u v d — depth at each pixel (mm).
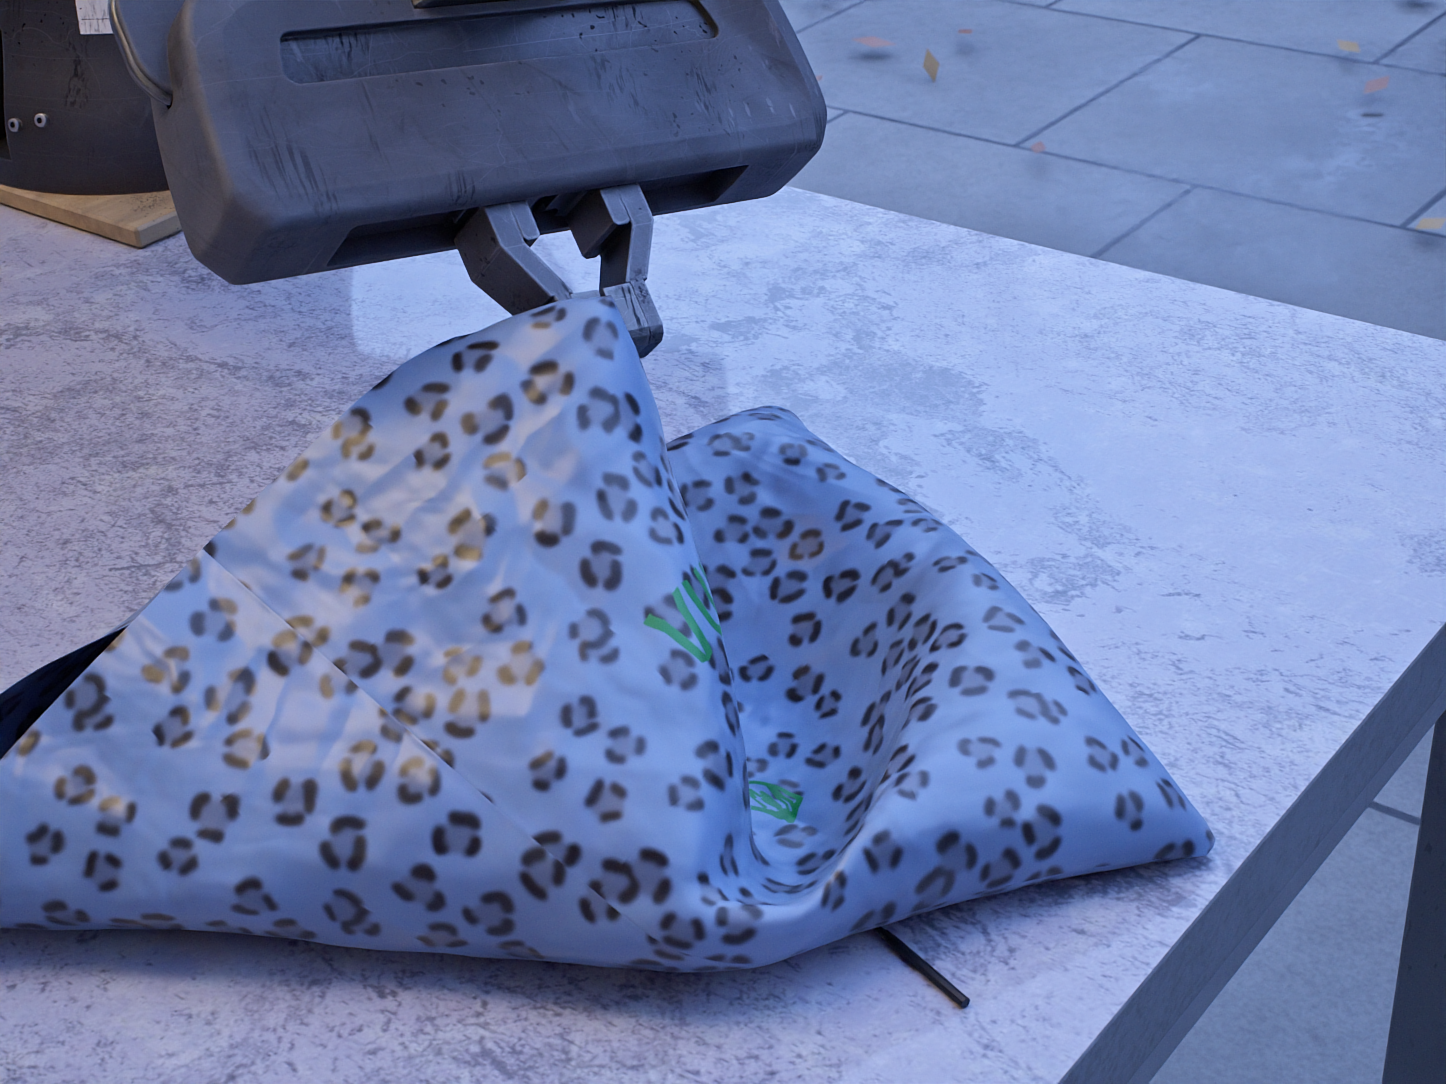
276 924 552
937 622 624
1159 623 689
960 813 555
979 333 874
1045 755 573
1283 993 1678
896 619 644
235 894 547
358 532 573
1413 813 1858
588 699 546
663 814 535
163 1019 554
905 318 890
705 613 571
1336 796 641
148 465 809
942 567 647
